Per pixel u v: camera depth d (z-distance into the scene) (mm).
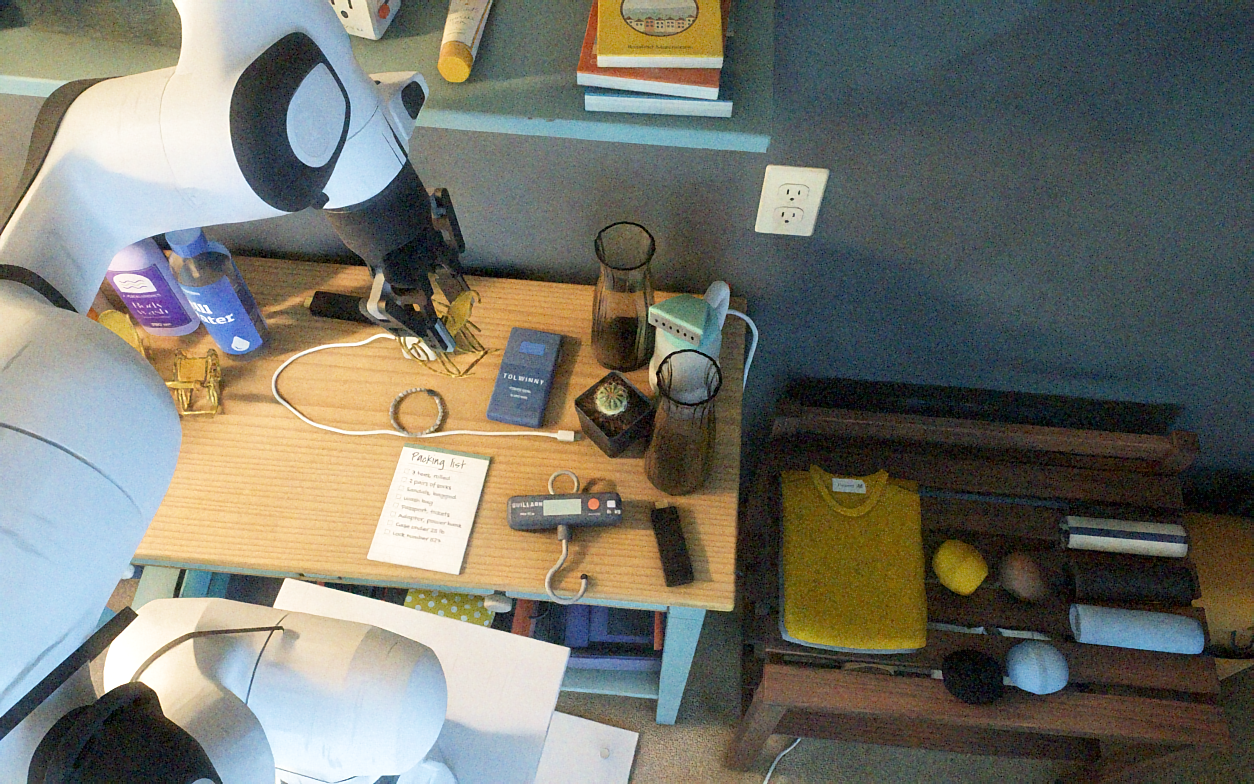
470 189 1208
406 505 1160
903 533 1392
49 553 411
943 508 1455
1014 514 1452
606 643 1620
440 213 840
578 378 1252
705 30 794
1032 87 1002
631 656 1611
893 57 986
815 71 1009
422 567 1124
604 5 807
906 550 1378
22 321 460
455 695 1098
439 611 1607
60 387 436
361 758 722
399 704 720
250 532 1147
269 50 595
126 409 455
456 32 821
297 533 1147
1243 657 1734
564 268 1326
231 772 600
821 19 955
